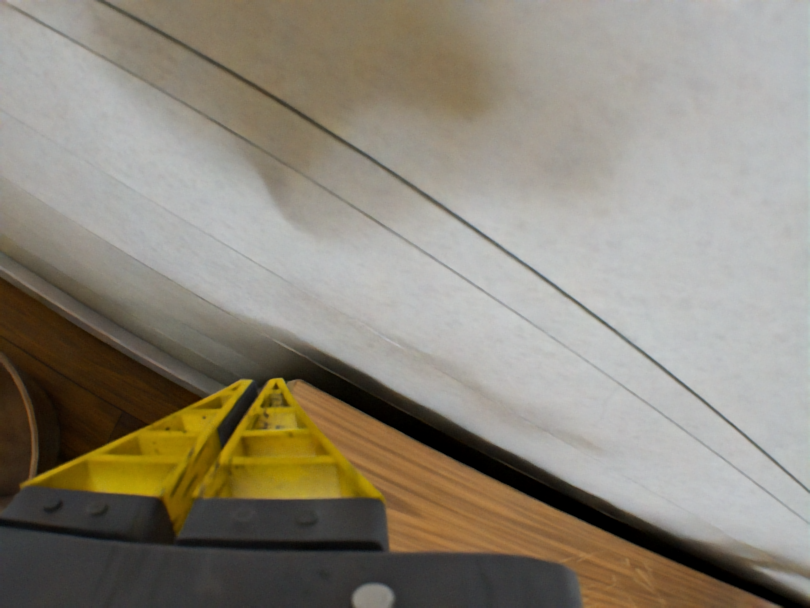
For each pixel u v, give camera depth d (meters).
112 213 0.272
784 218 0.095
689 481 0.279
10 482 0.678
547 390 0.241
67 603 0.066
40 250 0.470
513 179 0.126
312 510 0.096
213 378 0.715
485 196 0.137
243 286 0.289
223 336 0.431
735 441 0.205
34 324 0.742
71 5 0.122
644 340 0.166
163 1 0.111
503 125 0.111
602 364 0.196
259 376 0.531
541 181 0.122
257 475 0.117
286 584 0.074
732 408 0.180
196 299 0.359
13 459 0.687
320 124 0.137
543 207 0.131
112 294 0.493
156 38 0.126
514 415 0.298
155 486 0.119
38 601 0.066
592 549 0.397
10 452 0.686
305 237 0.202
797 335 0.125
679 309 0.142
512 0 0.082
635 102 0.090
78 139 0.202
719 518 0.329
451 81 0.106
